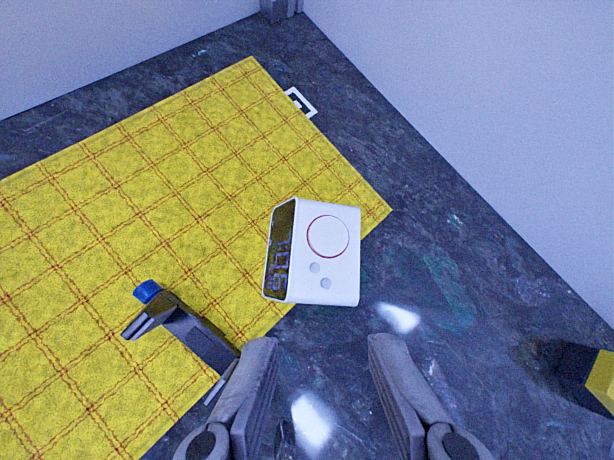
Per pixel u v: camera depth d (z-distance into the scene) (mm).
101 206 269
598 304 356
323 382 270
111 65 308
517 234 378
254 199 305
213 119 324
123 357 237
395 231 337
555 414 313
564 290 367
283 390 260
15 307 232
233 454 51
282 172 323
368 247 323
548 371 327
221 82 341
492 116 299
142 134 299
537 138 279
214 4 337
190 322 229
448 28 275
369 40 355
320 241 219
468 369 306
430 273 331
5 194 255
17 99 271
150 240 270
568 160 271
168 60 338
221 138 319
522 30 233
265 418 64
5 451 206
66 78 287
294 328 278
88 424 220
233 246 285
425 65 319
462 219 365
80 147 281
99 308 244
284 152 331
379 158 365
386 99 399
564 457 300
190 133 312
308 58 389
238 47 368
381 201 341
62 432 216
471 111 313
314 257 219
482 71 277
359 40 368
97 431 220
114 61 307
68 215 261
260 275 283
